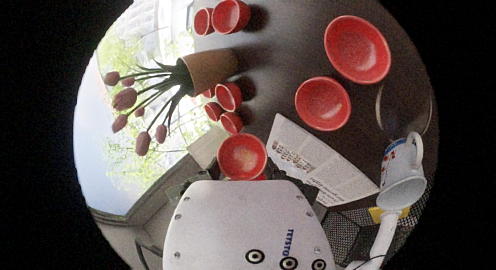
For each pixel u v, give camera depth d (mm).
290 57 129
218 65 158
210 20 111
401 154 53
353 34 50
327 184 225
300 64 127
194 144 1045
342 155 165
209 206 59
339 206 251
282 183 94
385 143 92
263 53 148
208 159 993
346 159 160
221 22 119
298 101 133
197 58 130
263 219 52
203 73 143
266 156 155
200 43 207
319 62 109
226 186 85
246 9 84
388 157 77
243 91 234
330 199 250
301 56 118
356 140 132
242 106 270
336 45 73
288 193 78
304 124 188
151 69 105
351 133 133
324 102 133
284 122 206
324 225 1308
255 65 173
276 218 53
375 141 106
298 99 131
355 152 142
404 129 57
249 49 156
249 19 104
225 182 92
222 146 155
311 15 67
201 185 83
